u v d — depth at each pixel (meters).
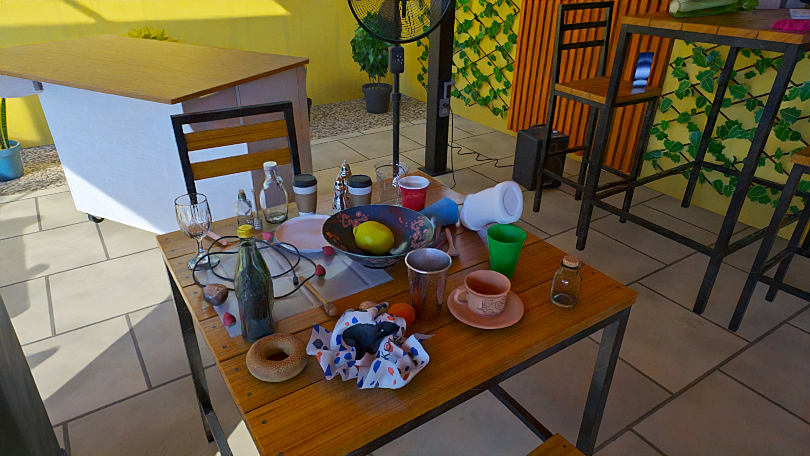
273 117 2.187
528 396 1.795
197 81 1.895
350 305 1.052
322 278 1.135
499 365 0.914
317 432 0.780
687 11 2.055
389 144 4.045
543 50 3.723
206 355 1.963
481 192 1.215
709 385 1.854
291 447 0.757
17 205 3.058
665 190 3.258
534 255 1.227
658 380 1.870
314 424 0.792
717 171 2.971
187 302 1.079
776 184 2.667
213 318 1.014
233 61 2.219
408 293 1.090
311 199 1.358
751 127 2.773
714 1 2.073
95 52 2.336
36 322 2.133
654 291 2.347
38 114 3.838
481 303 0.985
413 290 0.981
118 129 2.376
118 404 1.759
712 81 2.848
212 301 1.034
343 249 1.162
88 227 2.833
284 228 1.317
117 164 2.491
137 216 2.604
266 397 0.839
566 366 1.924
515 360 0.937
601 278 1.145
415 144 4.050
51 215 2.952
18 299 2.268
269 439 0.769
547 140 2.816
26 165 3.592
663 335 2.084
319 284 1.115
